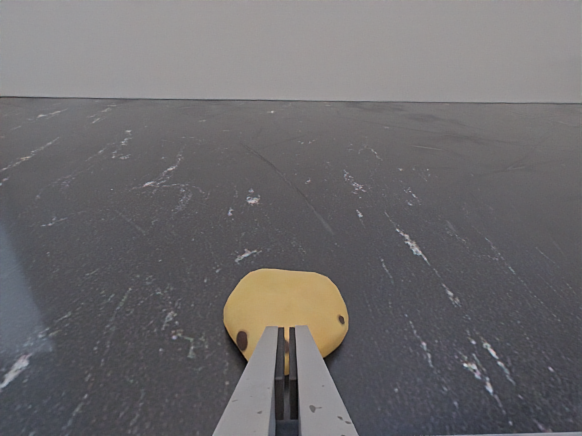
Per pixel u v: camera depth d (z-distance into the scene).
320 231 0.212
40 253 0.179
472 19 0.507
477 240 0.214
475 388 0.128
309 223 0.220
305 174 0.285
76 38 0.422
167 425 0.110
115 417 0.112
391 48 0.504
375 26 0.485
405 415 0.117
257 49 0.468
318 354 0.088
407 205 0.248
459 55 0.530
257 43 0.465
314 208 0.237
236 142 0.342
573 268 0.195
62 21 0.411
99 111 0.406
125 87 0.459
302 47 0.479
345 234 0.211
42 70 0.431
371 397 0.122
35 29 0.409
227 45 0.459
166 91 0.471
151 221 0.211
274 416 0.079
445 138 0.393
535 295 0.173
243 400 0.067
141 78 0.457
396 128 0.417
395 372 0.131
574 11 0.533
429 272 0.184
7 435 0.105
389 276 0.179
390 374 0.131
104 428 0.109
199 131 0.364
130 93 0.463
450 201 0.258
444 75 0.541
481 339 0.147
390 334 0.147
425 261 0.192
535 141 0.403
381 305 0.161
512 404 0.123
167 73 0.460
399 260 0.192
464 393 0.126
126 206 0.225
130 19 0.423
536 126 0.463
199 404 0.117
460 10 0.497
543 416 0.120
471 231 0.223
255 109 0.456
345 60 0.499
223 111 0.438
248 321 0.131
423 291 0.171
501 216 0.242
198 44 0.451
